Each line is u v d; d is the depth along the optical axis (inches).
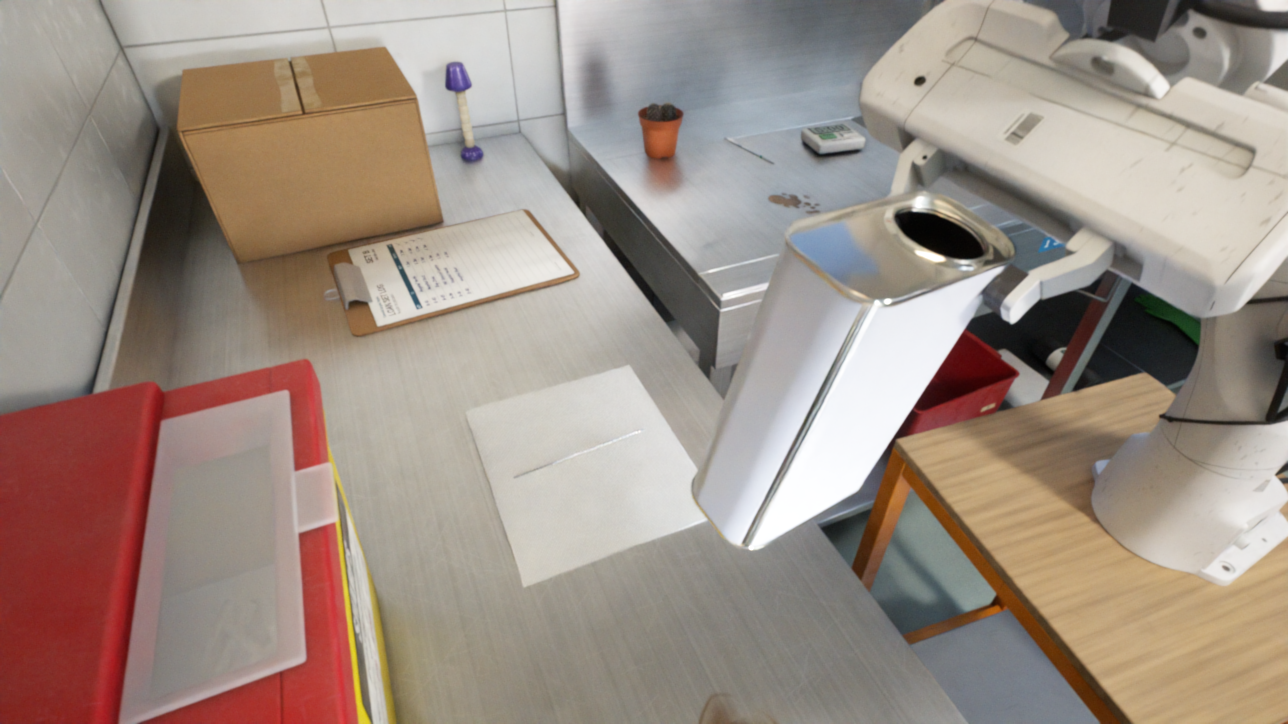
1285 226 9.92
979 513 33.17
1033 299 12.03
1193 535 29.83
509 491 26.71
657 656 21.93
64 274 26.06
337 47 45.92
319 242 40.52
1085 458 35.97
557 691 21.05
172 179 41.70
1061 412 38.59
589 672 21.51
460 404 30.66
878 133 14.83
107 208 32.10
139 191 37.26
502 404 30.46
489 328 34.92
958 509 33.34
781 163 50.47
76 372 24.86
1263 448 26.61
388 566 24.32
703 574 24.21
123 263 32.15
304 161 37.55
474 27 48.61
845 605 23.36
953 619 56.52
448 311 35.83
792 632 22.60
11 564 13.00
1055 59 12.47
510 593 23.57
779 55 59.12
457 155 50.91
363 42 46.37
